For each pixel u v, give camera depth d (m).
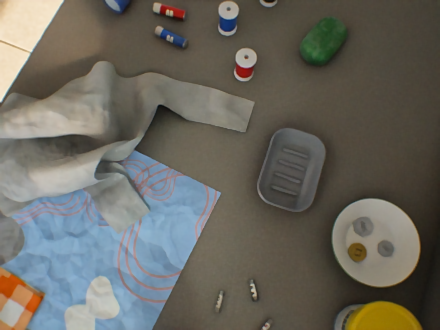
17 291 0.456
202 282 0.467
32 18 1.629
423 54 0.560
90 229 0.482
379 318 0.380
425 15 0.579
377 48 0.562
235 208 0.493
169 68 0.549
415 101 0.539
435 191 0.503
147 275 0.467
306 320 0.456
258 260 0.475
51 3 1.651
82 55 0.553
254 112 0.531
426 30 0.572
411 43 0.565
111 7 0.573
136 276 0.467
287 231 0.486
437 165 0.513
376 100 0.539
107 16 0.572
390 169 0.510
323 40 0.529
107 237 0.480
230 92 0.539
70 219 0.485
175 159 0.511
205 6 0.579
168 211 0.490
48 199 0.492
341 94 0.541
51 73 0.544
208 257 0.476
